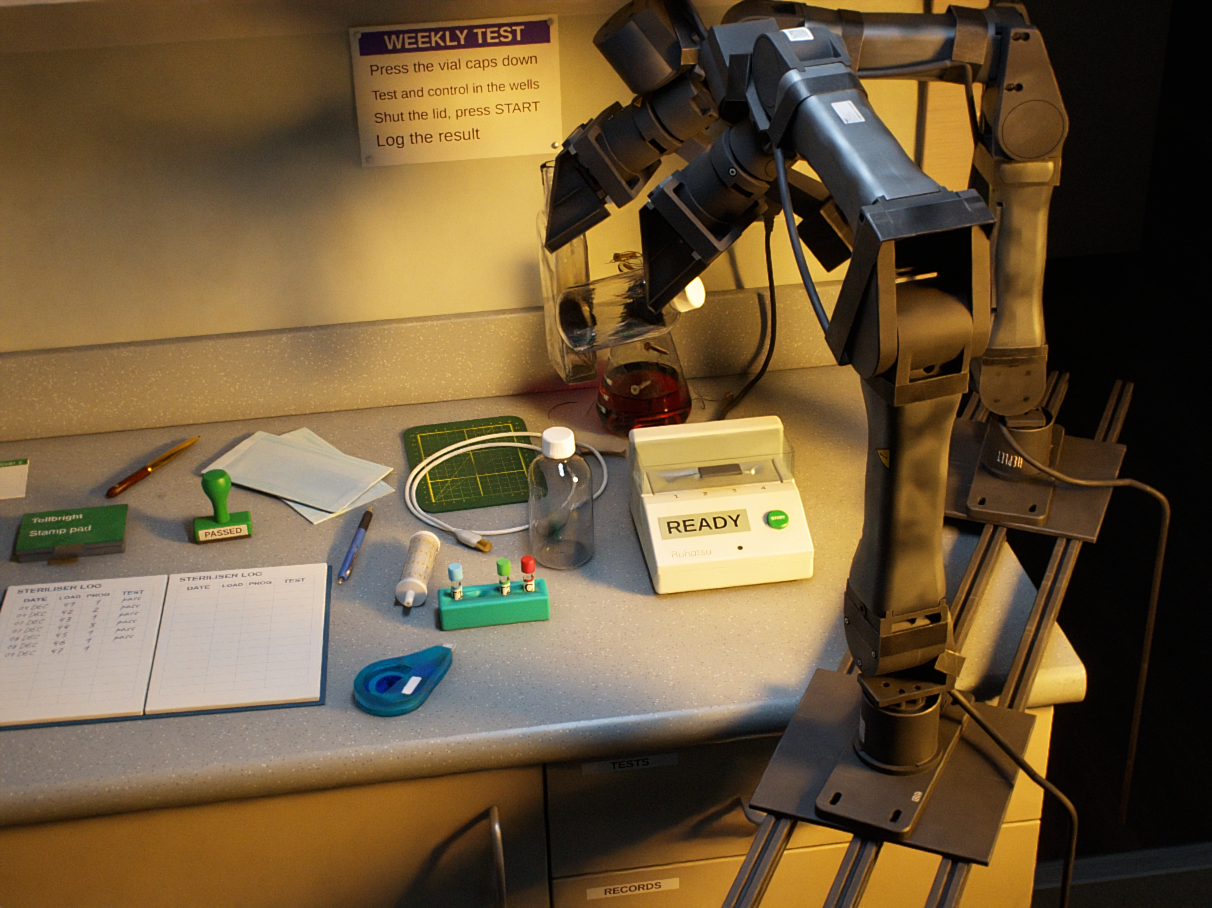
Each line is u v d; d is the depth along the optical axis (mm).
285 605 1748
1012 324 1769
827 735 1535
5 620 1738
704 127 1685
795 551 1748
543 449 1758
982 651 1673
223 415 2064
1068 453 1915
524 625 1724
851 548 1822
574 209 1729
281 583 1780
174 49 1878
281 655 1681
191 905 1653
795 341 2125
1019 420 1822
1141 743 2961
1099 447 1924
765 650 1682
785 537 1756
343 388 2069
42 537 1843
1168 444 3757
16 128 1894
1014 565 1790
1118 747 2954
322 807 1621
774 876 1740
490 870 1685
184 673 1661
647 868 1714
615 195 1699
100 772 1559
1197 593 3310
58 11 1843
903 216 1275
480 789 1637
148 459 2002
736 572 1749
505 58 1929
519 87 1946
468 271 2044
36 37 1852
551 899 1732
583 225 1734
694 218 1539
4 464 1996
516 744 1591
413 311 2058
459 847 1666
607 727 1600
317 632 1710
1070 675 1648
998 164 1689
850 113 1373
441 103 1942
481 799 1643
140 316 2013
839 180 1345
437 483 1941
